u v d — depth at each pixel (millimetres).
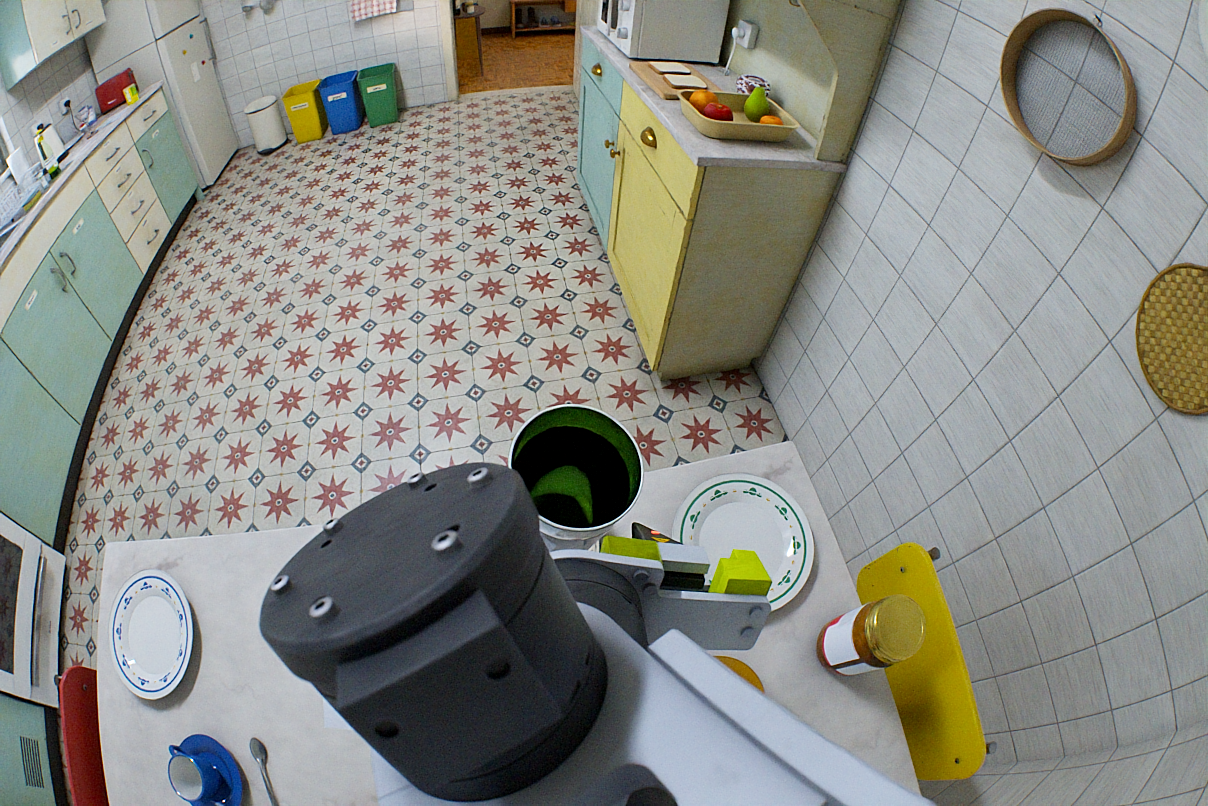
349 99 2606
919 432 980
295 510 1322
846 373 1232
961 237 766
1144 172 333
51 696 663
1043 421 634
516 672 56
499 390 1632
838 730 448
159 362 1606
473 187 2356
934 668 489
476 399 1605
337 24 2344
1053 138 488
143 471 1312
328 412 1535
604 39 1531
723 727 68
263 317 1776
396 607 57
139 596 449
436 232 2121
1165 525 362
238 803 325
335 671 55
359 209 2231
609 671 91
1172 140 259
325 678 56
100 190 1338
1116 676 401
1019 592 681
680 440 1561
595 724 78
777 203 1128
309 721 420
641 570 175
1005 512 733
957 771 398
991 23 506
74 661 834
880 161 935
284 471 1393
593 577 166
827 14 719
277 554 534
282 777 370
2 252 750
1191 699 210
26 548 790
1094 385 515
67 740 258
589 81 1736
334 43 2446
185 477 1329
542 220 2201
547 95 3164
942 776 420
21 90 819
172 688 385
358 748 412
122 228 1557
